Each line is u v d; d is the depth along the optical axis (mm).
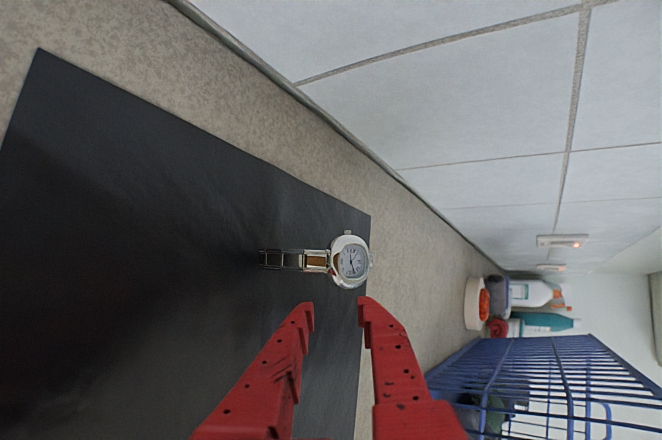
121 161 114
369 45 157
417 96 195
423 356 390
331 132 236
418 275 379
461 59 158
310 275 207
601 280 1146
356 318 253
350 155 258
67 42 98
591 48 134
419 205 391
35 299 89
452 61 160
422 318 388
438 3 126
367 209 278
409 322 351
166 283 127
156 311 123
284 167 193
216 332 146
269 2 134
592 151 230
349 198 253
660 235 494
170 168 131
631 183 278
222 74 156
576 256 735
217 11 140
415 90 190
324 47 161
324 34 152
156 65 126
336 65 175
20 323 85
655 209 341
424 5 128
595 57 139
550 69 153
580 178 283
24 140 88
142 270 119
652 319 1029
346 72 180
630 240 514
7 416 81
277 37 156
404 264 343
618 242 539
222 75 156
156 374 120
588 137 211
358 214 262
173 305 129
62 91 97
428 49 154
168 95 131
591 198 332
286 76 188
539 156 252
